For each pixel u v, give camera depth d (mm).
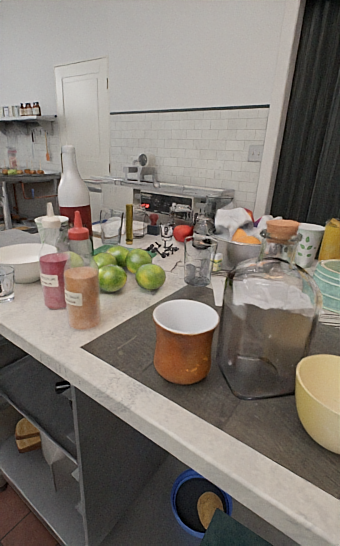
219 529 670
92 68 2934
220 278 714
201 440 310
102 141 3120
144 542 797
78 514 851
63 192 758
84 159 3360
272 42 1997
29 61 3435
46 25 3131
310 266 814
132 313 545
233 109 2262
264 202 2304
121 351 438
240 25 2080
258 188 2301
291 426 328
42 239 742
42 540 954
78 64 3024
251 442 308
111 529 821
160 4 2367
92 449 655
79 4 2817
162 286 660
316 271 619
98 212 3458
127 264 691
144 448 862
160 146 2726
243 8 2041
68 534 806
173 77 2471
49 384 933
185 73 2402
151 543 796
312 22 2037
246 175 2342
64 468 900
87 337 470
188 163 2608
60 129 3445
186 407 347
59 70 3200
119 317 530
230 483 282
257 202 2336
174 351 349
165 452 997
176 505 882
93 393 385
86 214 793
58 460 877
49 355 429
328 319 555
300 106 2203
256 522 852
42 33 3196
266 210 2347
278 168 2382
